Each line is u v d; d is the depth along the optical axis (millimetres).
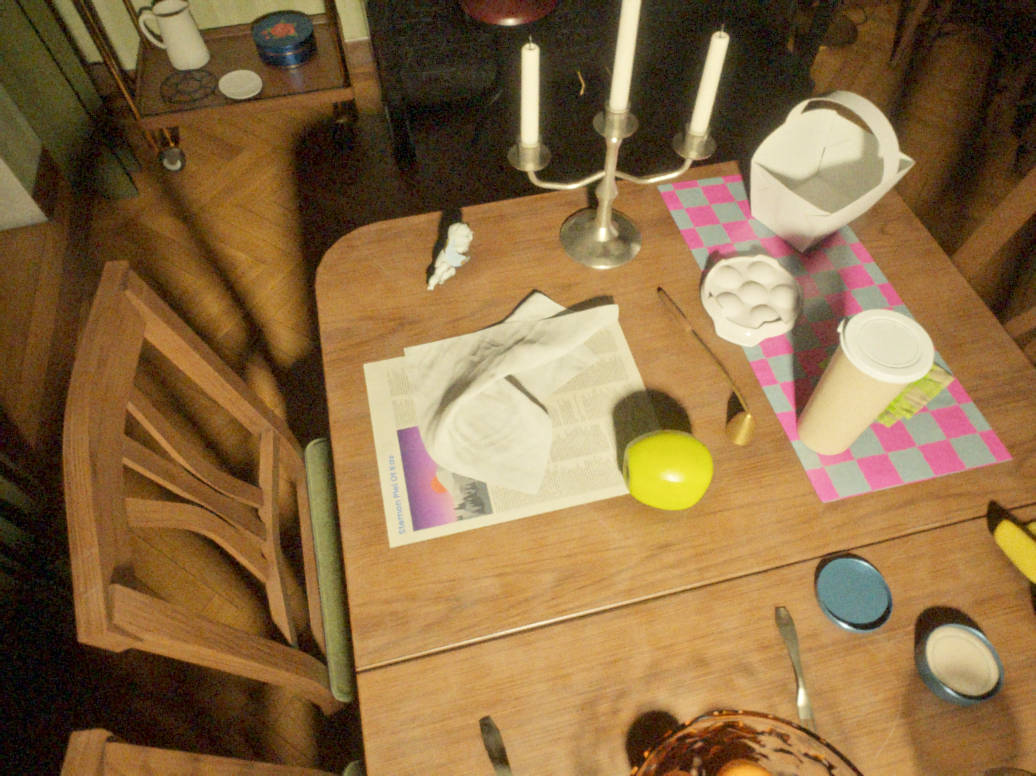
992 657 716
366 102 2472
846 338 724
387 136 2369
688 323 948
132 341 784
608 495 836
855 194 1099
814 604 765
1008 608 761
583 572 786
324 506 1127
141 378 1837
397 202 2193
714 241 1062
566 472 853
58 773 1340
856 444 871
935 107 2432
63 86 1861
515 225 1085
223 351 1883
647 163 2284
